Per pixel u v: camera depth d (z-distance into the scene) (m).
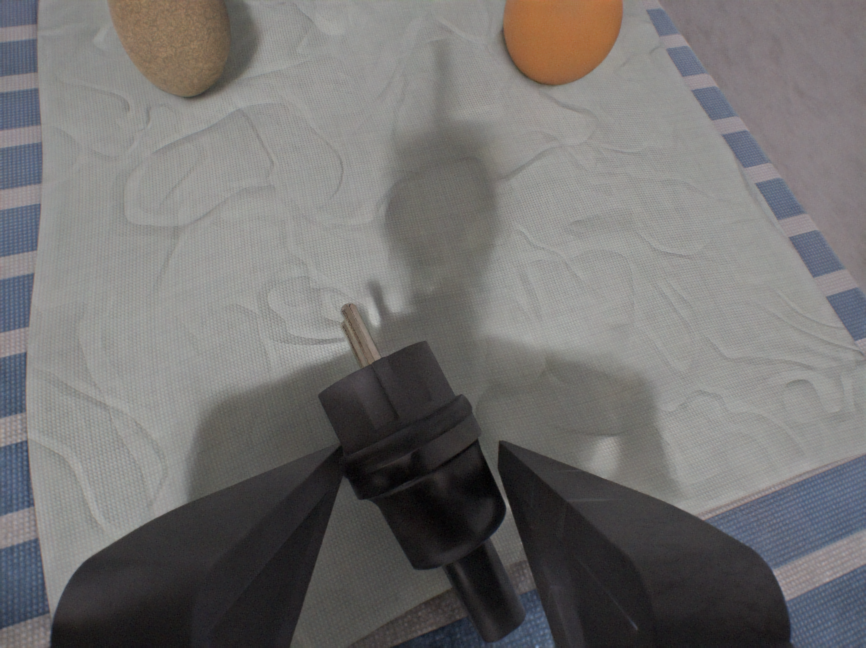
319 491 0.117
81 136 0.184
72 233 0.168
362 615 0.133
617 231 0.194
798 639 0.144
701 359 0.176
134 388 0.150
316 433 0.151
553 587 0.101
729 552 0.068
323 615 0.132
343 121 0.201
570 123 0.215
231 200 0.181
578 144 0.210
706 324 0.182
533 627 0.138
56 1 0.209
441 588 0.138
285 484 0.101
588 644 0.091
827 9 0.258
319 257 0.175
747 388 0.173
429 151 0.200
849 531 0.159
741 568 0.066
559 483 0.100
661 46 0.241
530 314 0.176
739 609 0.063
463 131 0.206
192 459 0.144
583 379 0.168
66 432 0.143
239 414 0.151
